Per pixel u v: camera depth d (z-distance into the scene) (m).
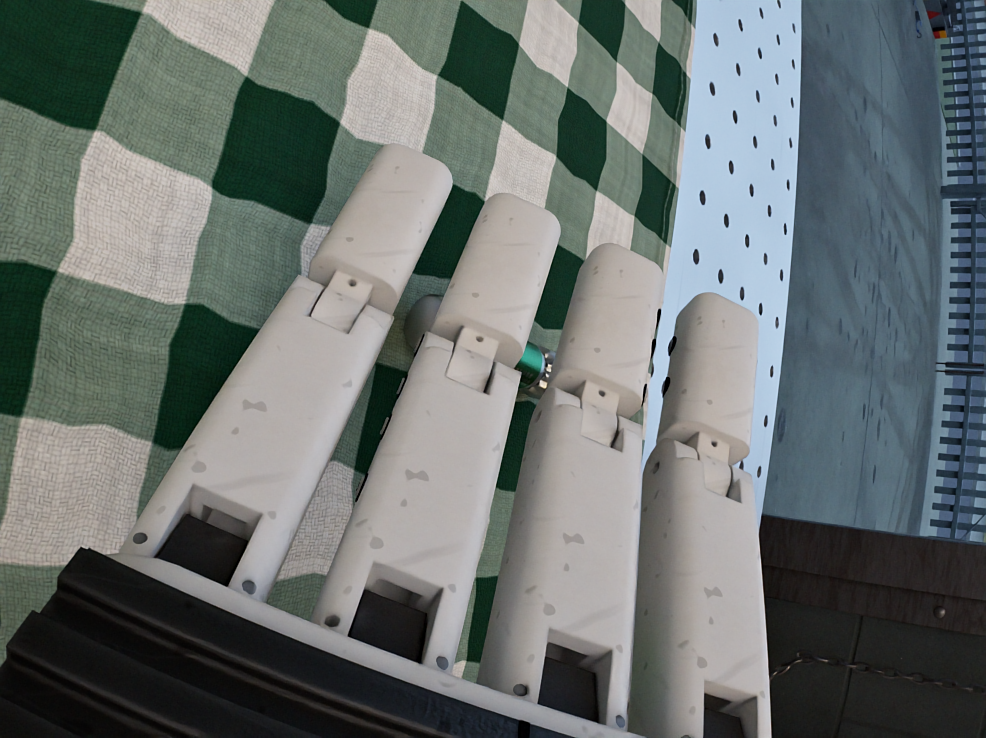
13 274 0.099
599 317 0.113
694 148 0.277
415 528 0.078
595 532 0.088
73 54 0.105
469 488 0.085
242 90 0.130
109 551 0.115
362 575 0.072
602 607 0.080
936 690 0.922
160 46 0.117
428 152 0.168
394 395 0.162
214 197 0.127
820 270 2.974
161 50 0.117
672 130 0.259
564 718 0.060
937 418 6.530
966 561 0.884
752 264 0.327
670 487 0.102
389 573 0.075
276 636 0.051
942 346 6.593
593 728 0.060
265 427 0.079
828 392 3.146
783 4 0.364
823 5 3.085
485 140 0.183
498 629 0.080
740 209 0.314
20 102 0.099
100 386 0.112
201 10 0.122
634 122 0.238
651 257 0.250
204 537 0.070
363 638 0.068
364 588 0.077
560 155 0.207
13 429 0.102
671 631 0.084
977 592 0.864
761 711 0.078
